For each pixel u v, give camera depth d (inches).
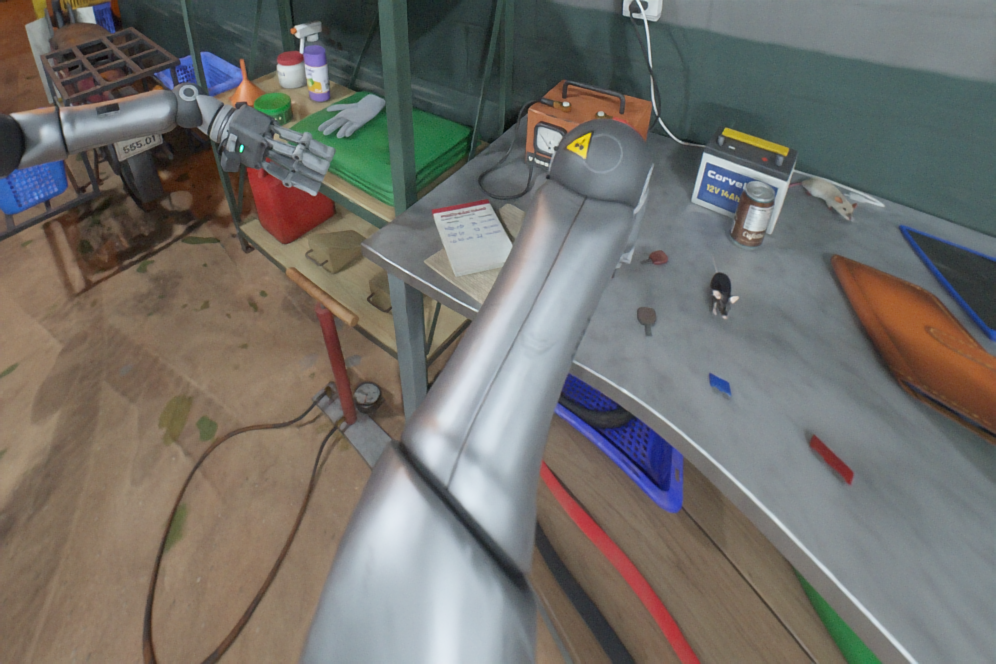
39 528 40.46
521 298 9.68
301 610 34.62
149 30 123.20
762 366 19.30
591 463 33.92
